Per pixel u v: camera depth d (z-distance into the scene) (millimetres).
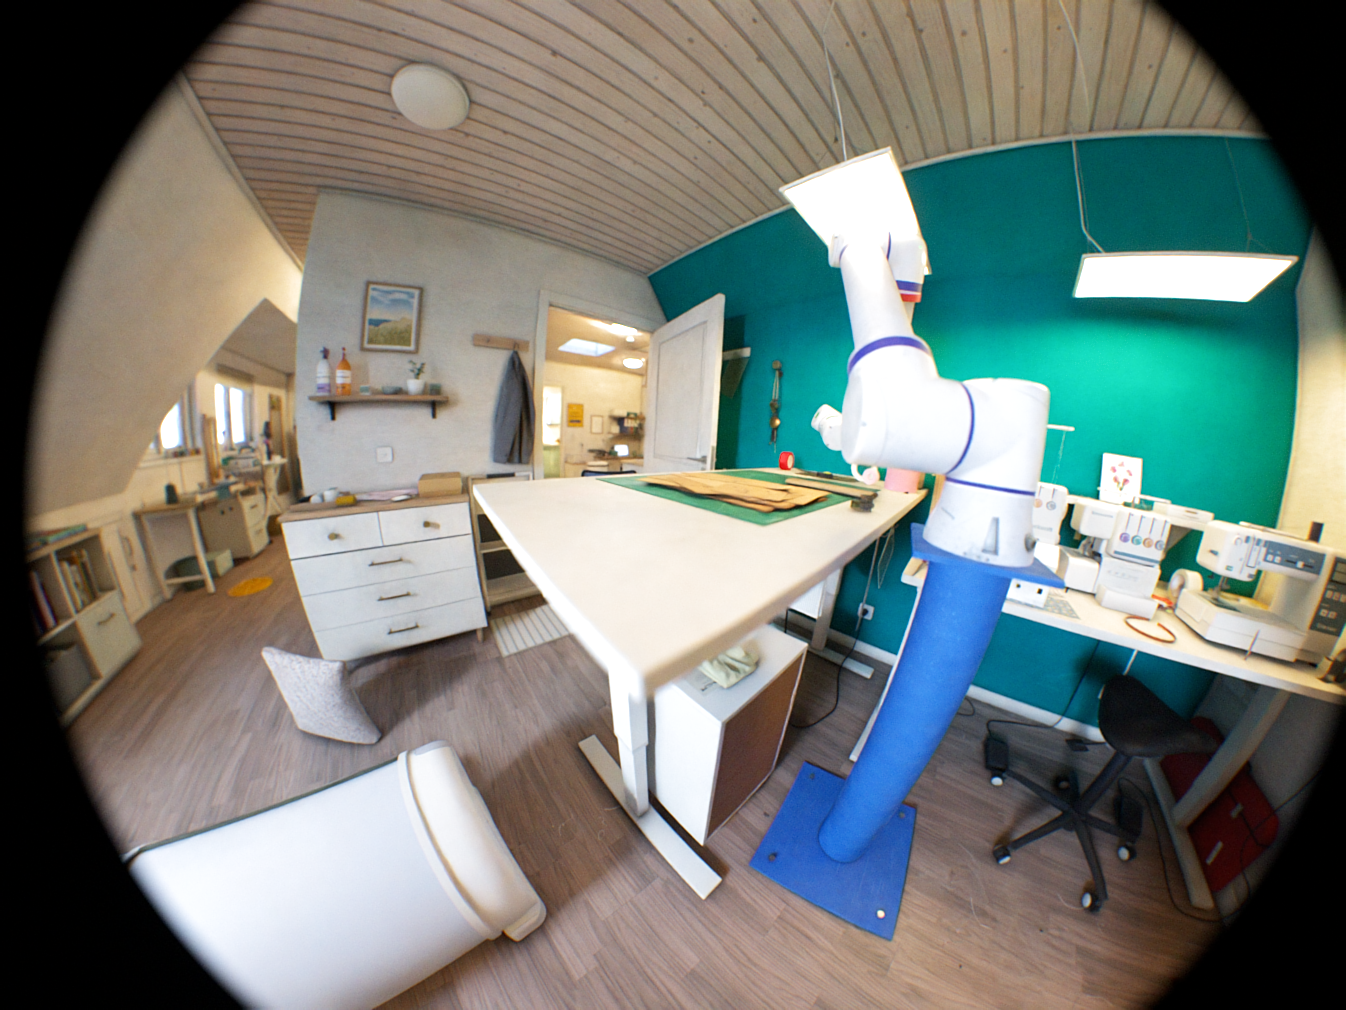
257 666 779
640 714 648
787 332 1776
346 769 605
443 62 407
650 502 631
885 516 631
